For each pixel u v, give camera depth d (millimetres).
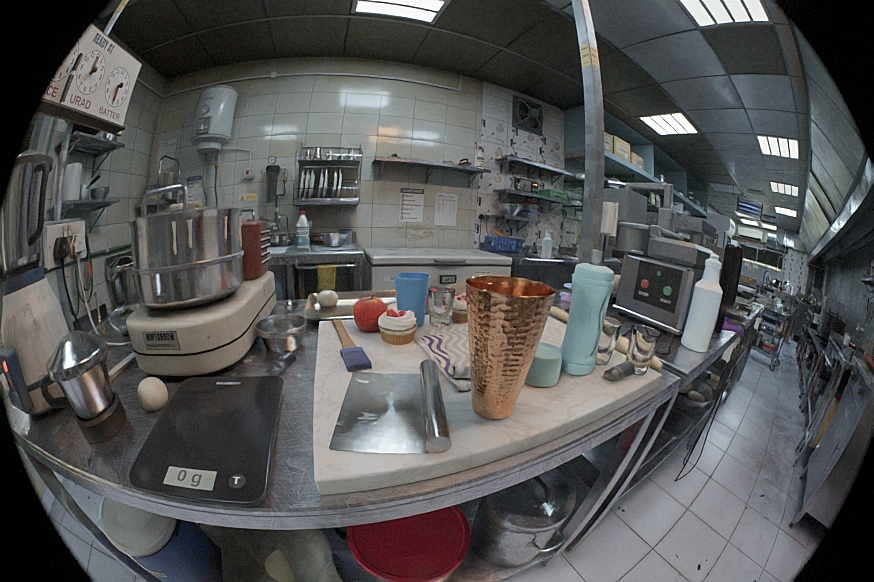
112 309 1035
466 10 1125
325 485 193
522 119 2458
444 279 1929
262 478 180
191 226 283
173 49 728
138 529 179
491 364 262
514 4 998
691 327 524
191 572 229
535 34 1296
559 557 671
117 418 158
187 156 1470
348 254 1635
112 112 217
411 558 418
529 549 511
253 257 525
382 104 1985
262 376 336
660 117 1951
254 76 1458
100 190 659
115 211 980
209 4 509
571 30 1140
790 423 844
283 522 172
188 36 696
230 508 150
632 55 1175
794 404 1014
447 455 236
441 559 420
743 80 676
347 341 440
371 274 1761
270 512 164
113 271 378
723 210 4677
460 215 2542
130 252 1225
